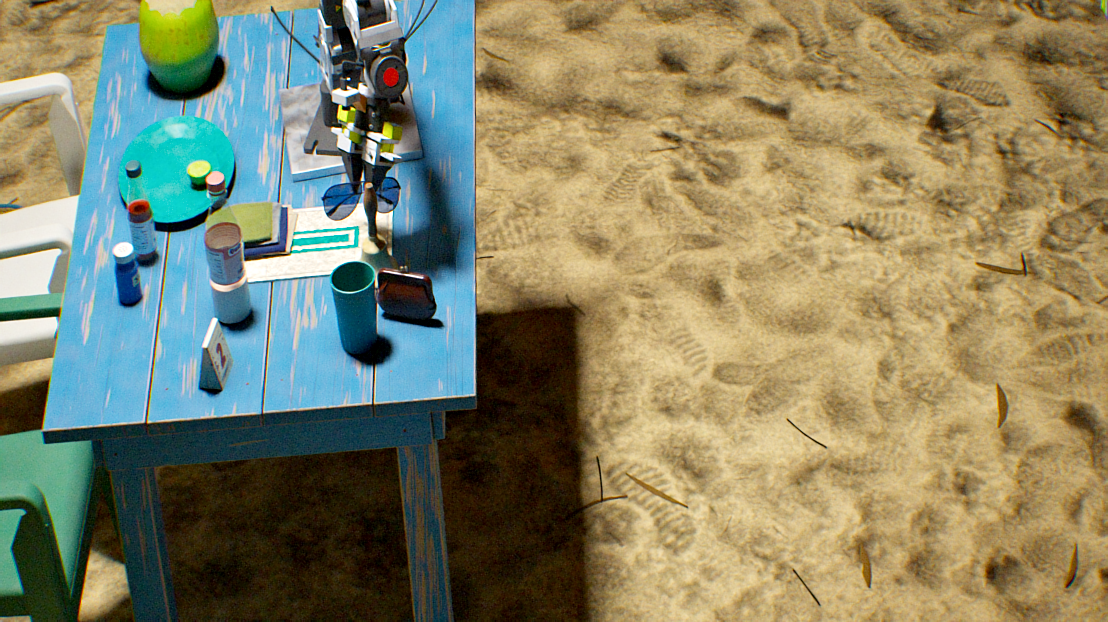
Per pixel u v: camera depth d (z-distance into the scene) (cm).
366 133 512.4
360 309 500.3
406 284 507.4
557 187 671.0
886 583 571.0
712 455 601.5
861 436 602.2
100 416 498.6
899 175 665.1
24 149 696.7
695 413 611.3
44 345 573.0
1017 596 566.5
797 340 626.5
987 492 587.5
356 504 598.3
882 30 707.2
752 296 637.7
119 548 593.9
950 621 562.6
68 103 594.9
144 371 506.4
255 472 607.9
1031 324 624.6
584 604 572.9
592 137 684.6
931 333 624.8
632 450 604.2
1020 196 656.3
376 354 505.3
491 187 673.1
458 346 505.3
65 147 605.7
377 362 503.7
